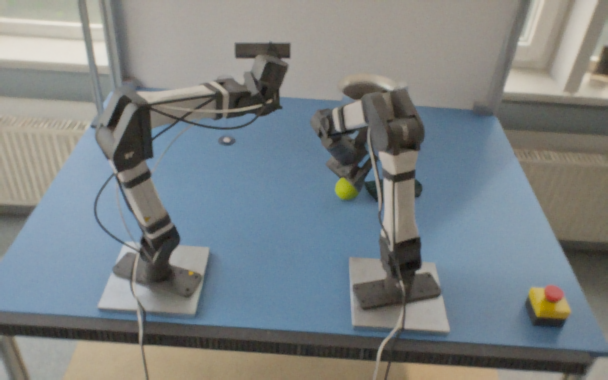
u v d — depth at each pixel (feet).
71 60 7.178
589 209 7.843
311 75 6.562
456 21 6.111
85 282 4.229
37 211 4.844
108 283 4.159
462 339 3.993
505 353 3.928
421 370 5.963
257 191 5.235
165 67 6.577
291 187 5.312
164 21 6.246
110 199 5.026
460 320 4.130
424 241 4.803
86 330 3.919
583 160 7.440
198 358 5.933
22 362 4.530
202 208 4.995
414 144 3.751
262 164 5.589
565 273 4.584
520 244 4.839
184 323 3.983
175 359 5.908
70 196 5.030
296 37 6.293
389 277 4.091
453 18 6.092
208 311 4.071
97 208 4.918
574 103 7.323
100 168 5.390
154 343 3.976
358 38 6.271
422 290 4.228
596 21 6.673
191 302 4.057
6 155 7.652
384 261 4.012
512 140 7.690
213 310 4.081
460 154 5.931
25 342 6.860
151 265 4.047
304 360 5.984
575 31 6.996
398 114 3.842
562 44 7.322
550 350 3.969
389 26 6.174
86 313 3.998
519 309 4.247
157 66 6.574
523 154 7.478
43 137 7.463
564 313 4.028
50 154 7.619
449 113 6.632
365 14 6.106
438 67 6.437
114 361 5.849
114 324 3.946
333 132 4.435
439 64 6.415
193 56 6.480
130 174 3.496
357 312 4.066
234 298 4.182
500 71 6.295
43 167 7.760
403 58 6.390
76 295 4.124
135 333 3.918
